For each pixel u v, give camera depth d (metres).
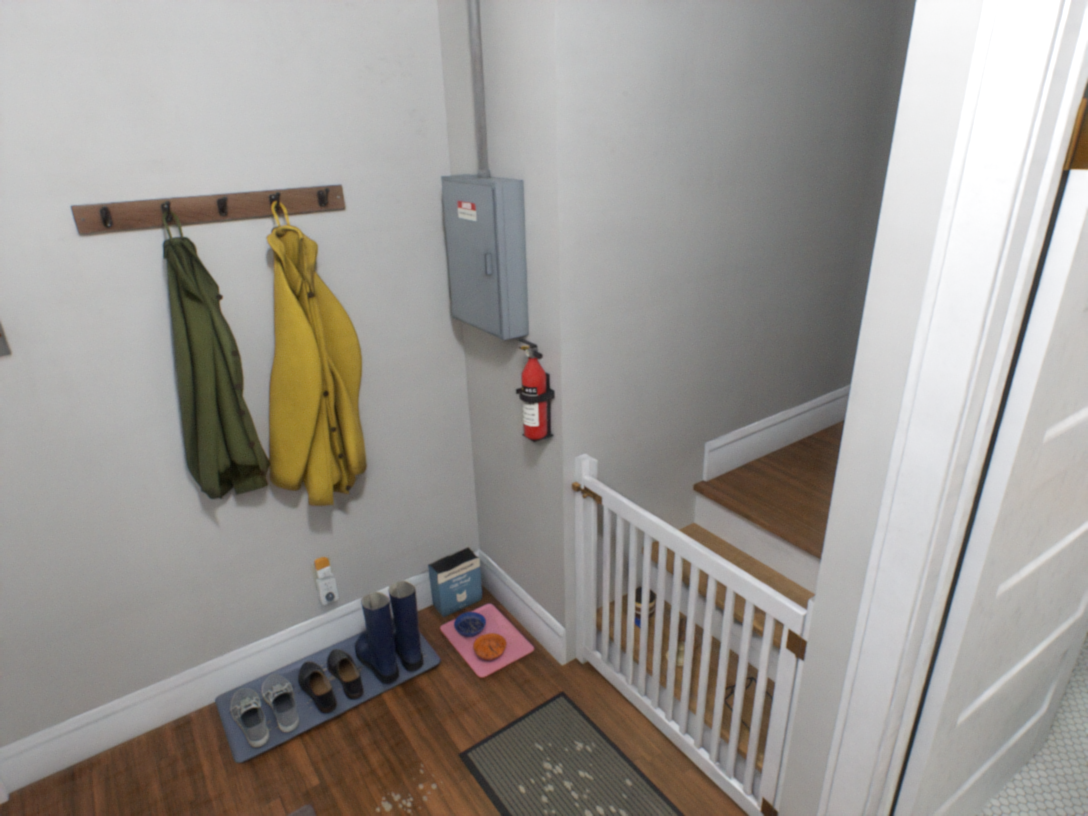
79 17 1.589
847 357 2.933
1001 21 0.896
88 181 1.697
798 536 2.234
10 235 1.642
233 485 2.094
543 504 2.300
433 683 2.393
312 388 2.004
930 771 1.492
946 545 1.212
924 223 1.055
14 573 1.877
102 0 1.603
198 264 1.825
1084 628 1.871
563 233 1.850
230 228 1.918
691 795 1.976
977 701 1.545
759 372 2.589
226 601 2.269
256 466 2.055
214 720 2.269
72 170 1.672
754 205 2.268
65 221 1.695
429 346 2.411
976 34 0.936
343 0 1.901
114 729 2.166
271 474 2.152
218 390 1.897
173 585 2.148
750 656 2.198
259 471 2.085
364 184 2.097
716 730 1.911
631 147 1.891
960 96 0.971
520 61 1.789
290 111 1.912
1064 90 0.913
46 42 1.570
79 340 1.793
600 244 1.937
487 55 1.905
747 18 1.989
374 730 2.215
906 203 1.070
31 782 2.068
